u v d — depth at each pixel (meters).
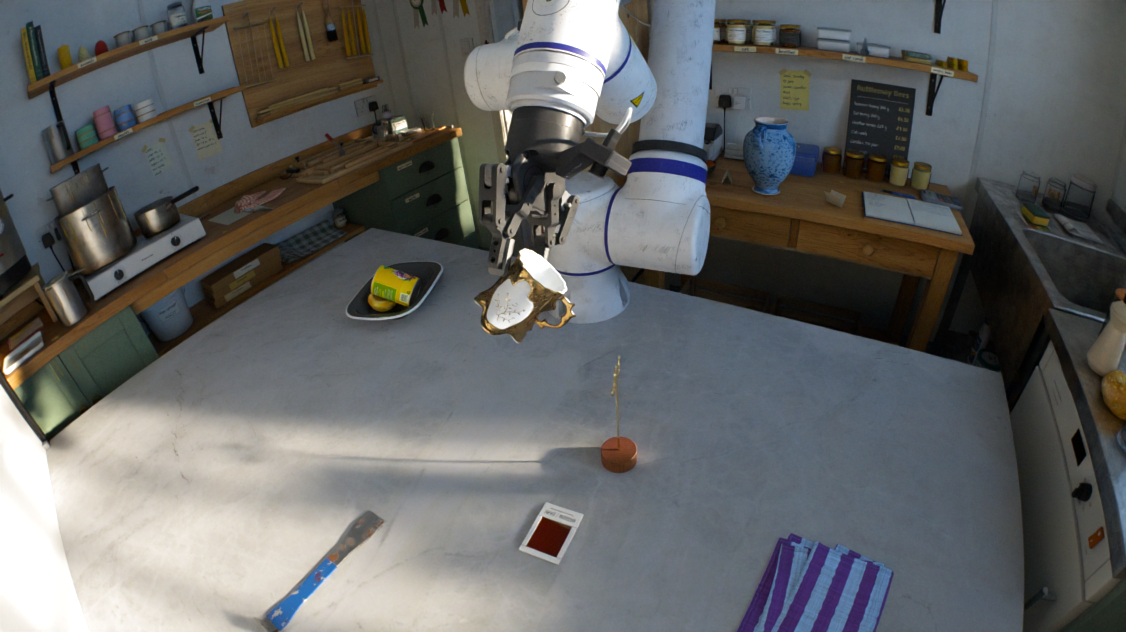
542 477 0.707
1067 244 0.912
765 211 1.356
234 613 0.512
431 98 2.497
